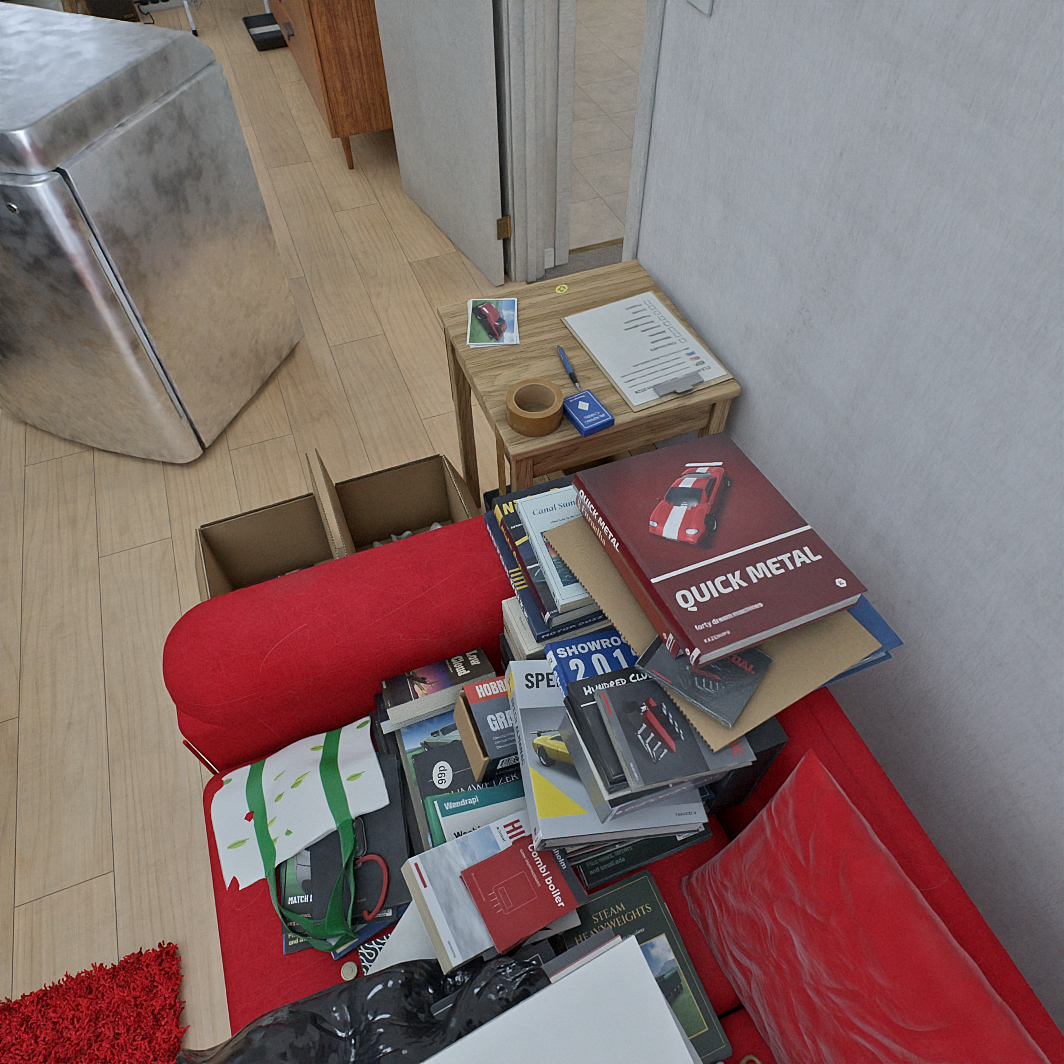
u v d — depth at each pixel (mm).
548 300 1651
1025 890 1188
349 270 2850
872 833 869
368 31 2817
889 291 1086
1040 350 891
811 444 1372
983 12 836
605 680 999
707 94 1355
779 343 1373
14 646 1894
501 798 1106
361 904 1090
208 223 2003
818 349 1274
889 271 1075
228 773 1265
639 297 1648
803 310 1281
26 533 2109
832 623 1058
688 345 1549
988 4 828
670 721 959
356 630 1197
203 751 1243
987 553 1059
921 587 1208
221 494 2189
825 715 1068
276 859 1155
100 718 1776
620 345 1551
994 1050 734
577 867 1156
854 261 1134
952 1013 758
